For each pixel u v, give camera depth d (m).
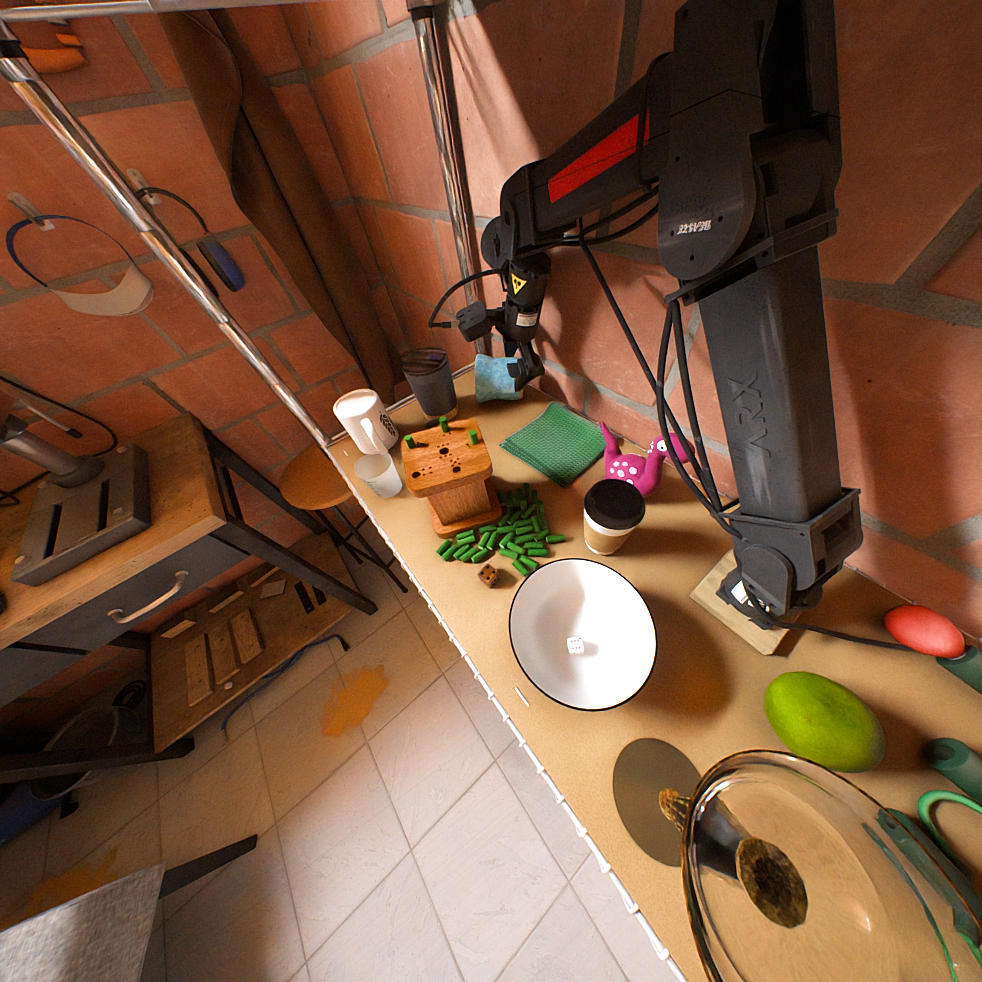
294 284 0.852
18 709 1.056
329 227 0.722
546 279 0.412
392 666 1.138
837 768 0.230
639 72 0.275
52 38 0.491
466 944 0.747
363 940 0.769
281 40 0.619
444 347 0.917
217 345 0.828
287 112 0.675
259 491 1.133
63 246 0.603
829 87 0.165
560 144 0.357
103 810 0.983
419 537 0.452
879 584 0.352
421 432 0.402
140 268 0.675
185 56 0.519
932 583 0.326
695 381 0.396
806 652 0.314
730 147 0.156
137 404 0.797
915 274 0.227
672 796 0.238
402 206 0.672
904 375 0.258
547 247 0.382
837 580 0.351
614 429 0.561
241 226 0.731
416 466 0.366
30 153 0.533
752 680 0.306
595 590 0.349
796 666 0.308
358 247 0.893
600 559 0.399
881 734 0.225
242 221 0.727
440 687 1.080
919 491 0.292
